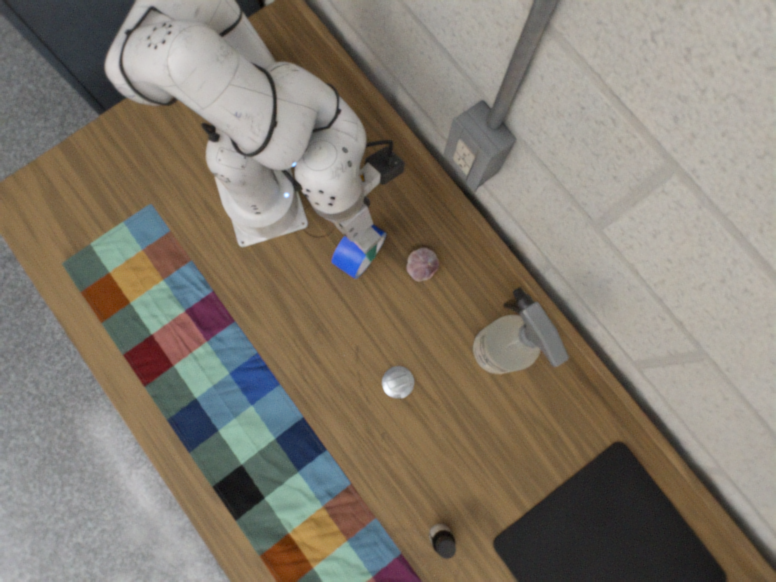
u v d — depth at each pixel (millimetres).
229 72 607
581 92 605
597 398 1028
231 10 707
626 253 731
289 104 670
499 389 1031
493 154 775
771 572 909
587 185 708
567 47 578
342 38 1115
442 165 1091
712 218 556
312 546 981
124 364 1039
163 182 1103
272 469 1004
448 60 808
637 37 494
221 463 1006
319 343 1046
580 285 908
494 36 675
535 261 1002
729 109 460
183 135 1121
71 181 1104
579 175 709
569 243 848
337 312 1057
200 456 1009
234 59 613
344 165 738
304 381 1034
